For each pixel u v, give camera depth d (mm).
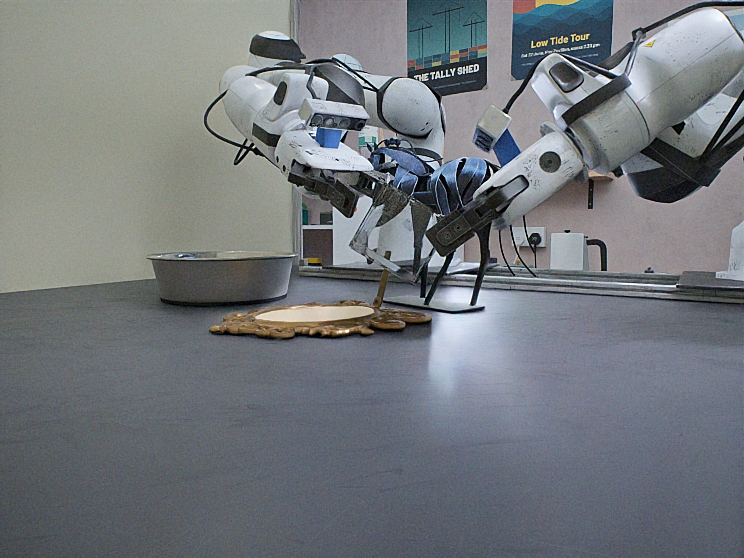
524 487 226
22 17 892
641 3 2058
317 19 2920
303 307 672
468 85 2474
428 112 1063
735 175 1938
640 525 196
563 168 500
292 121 711
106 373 401
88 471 239
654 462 248
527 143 2349
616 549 181
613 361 437
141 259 1114
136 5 1070
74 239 991
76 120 982
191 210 1216
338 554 179
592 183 2211
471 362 436
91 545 183
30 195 921
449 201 688
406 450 264
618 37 2113
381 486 227
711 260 2002
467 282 989
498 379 387
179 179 1183
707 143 565
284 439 277
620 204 2162
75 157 984
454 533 192
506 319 638
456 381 382
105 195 1039
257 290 760
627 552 179
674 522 197
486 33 2406
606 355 458
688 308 721
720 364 426
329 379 387
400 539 188
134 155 1087
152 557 177
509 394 352
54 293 883
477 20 2424
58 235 966
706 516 201
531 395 350
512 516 203
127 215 1081
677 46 486
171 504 211
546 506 210
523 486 227
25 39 898
